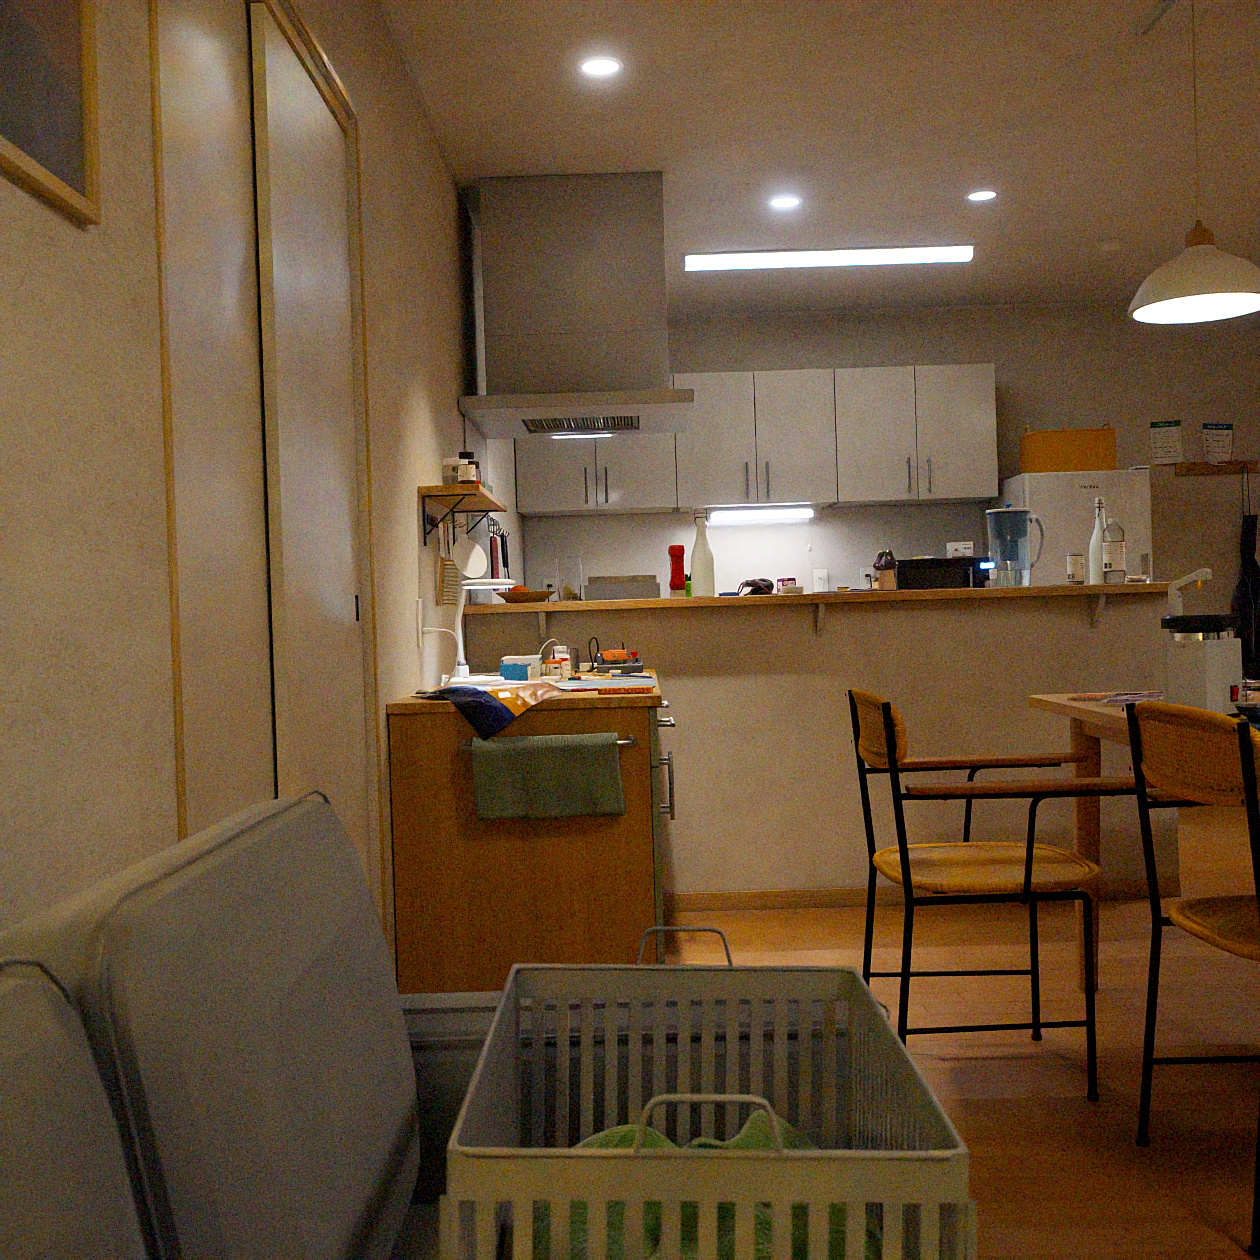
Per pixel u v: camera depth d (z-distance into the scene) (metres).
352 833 2.670
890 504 6.587
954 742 4.328
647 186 4.449
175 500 1.793
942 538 6.627
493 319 4.457
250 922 0.931
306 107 2.477
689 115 3.959
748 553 6.633
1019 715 4.326
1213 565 6.628
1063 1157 2.338
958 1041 2.972
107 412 1.441
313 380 2.464
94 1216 0.596
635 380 4.457
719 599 4.225
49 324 1.304
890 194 4.786
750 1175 0.840
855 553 6.630
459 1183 0.841
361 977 1.106
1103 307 6.616
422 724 2.963
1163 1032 2.989
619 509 6.351
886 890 4.328
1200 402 6.619
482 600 4.776
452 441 4.178
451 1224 0.841
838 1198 0.840
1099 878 2.617
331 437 2.596
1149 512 5.977
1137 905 4.220
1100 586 4.218
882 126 4.101
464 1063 1.354
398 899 2.968
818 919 4.169
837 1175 0.839
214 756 1.922
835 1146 1.353
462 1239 0.903
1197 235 3.122
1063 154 4.414
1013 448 6.627
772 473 6.313
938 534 6.627
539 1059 1.281
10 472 1.212
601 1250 0.841
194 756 1.836
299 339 2.369
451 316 4.248
